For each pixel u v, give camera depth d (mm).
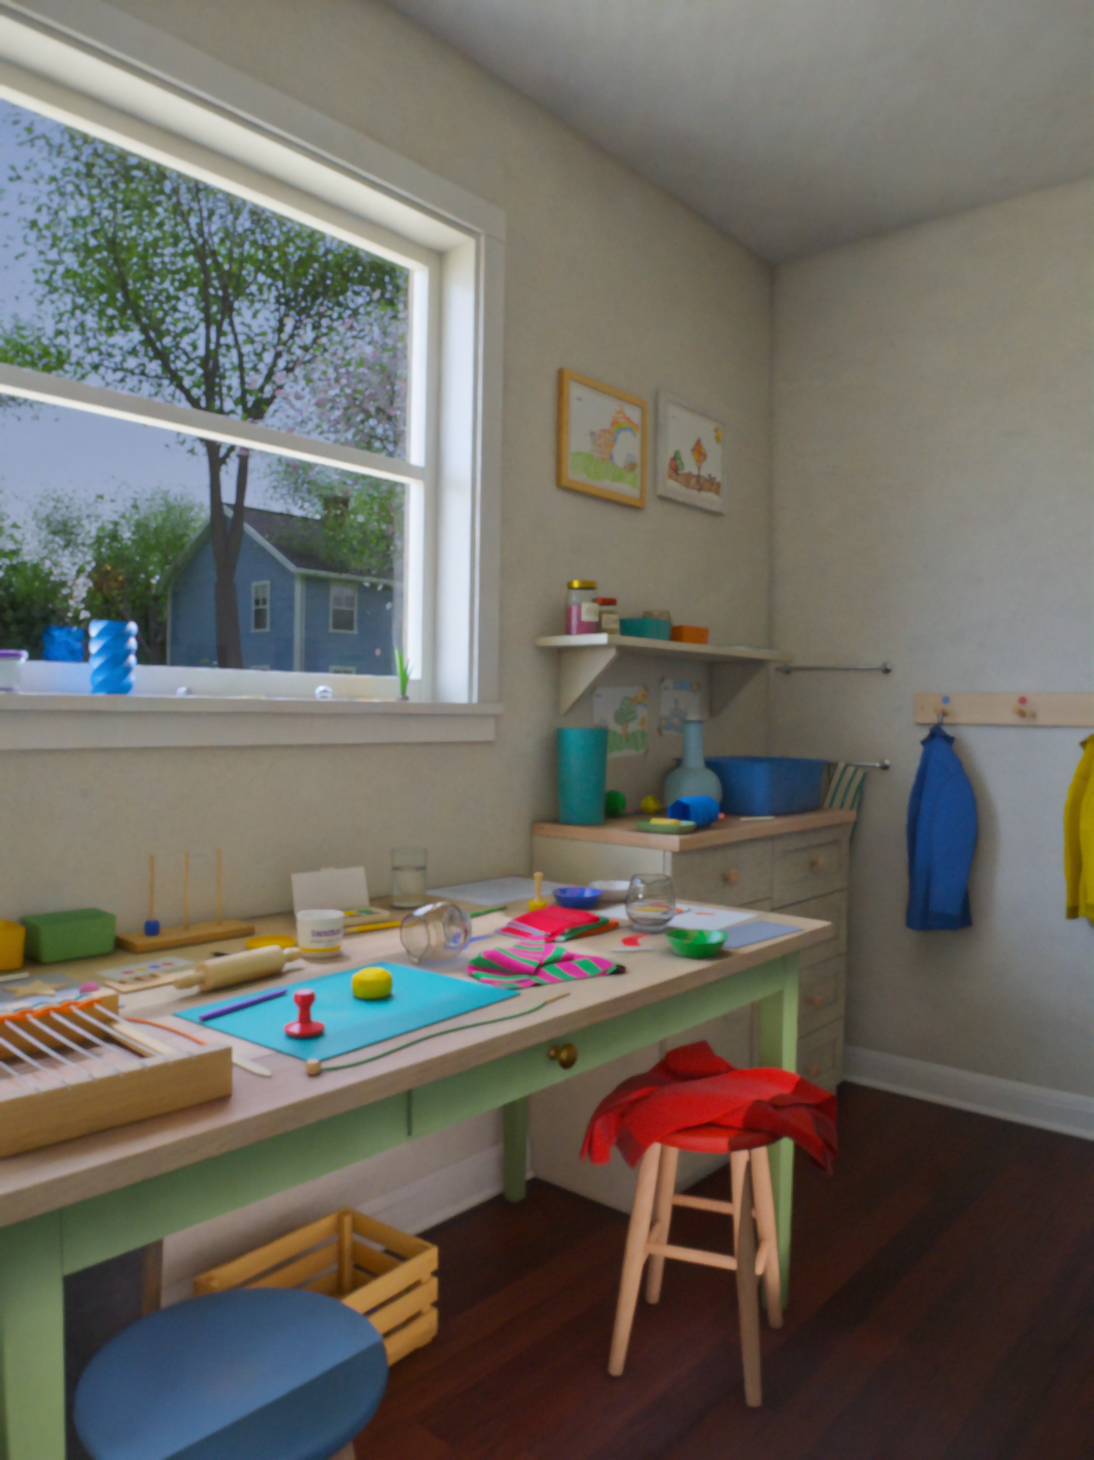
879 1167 2497
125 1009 1271
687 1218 2238
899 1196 2340
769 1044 1865
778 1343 1774
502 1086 1270
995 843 2845
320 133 1914
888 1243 2125
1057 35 2087
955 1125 2756
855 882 3119
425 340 2306
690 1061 1839
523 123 2372
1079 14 2015
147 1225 916
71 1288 1112
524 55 2225
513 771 2394
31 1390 832
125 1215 900
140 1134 896
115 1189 893
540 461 2444
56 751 1586
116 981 1400
